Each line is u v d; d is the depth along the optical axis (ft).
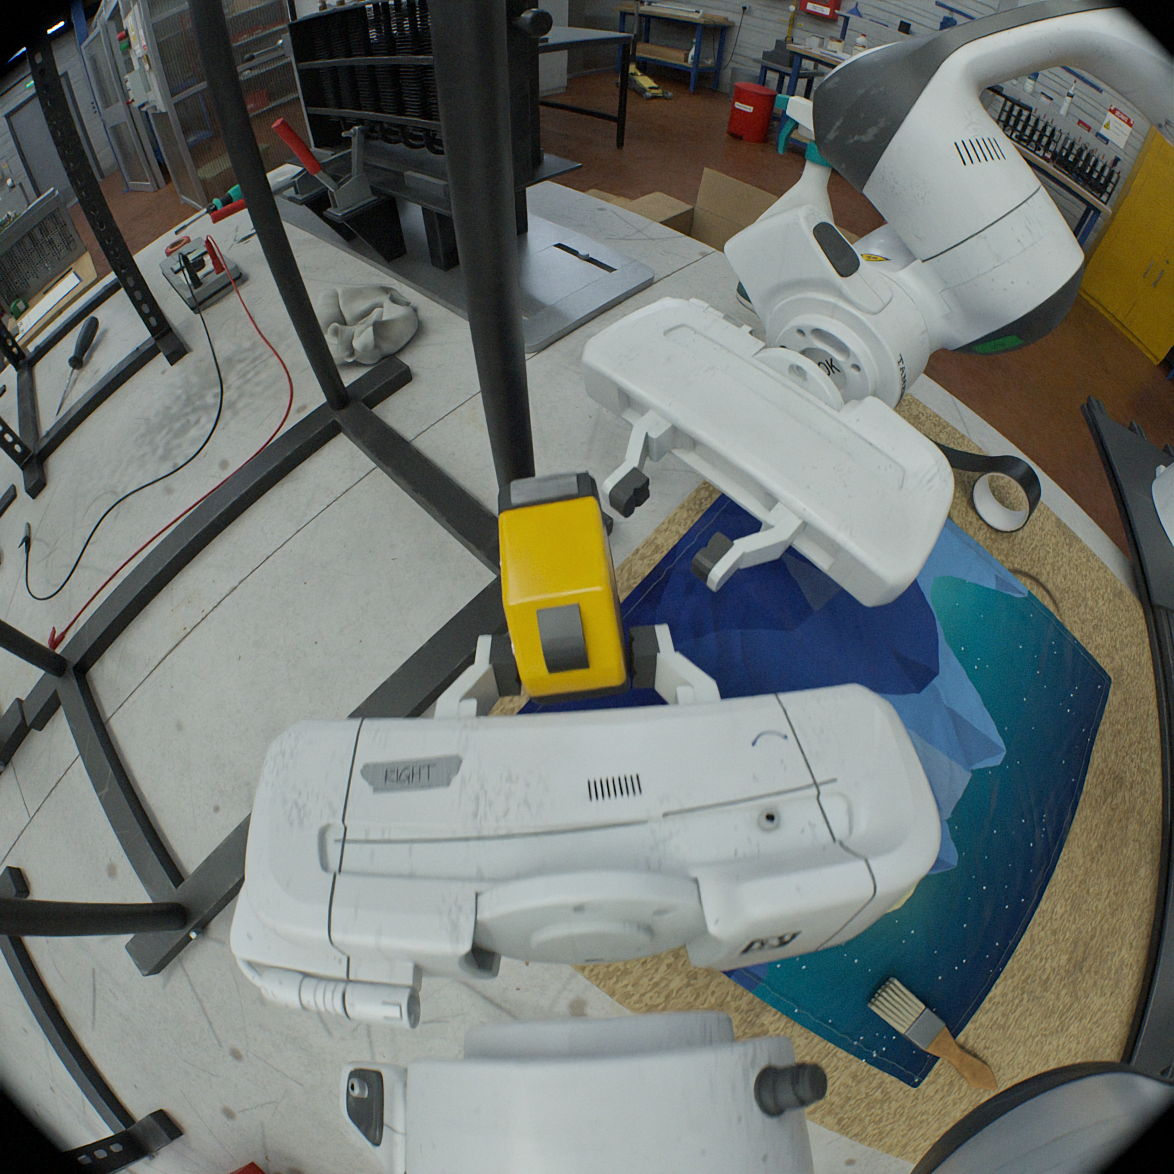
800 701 0.524
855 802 0.426
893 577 0.688
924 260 0.756
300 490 1.506
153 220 8.610
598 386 0.917
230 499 1.412
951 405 1.789
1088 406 1.761
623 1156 0.169
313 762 0.475
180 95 5.380
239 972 0.905
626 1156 0.169
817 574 1.356
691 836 0.425
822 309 0.811
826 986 0.910
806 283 0.801
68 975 0.764
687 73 12.248
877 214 8.260
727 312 1.929
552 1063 0.218
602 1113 0.191
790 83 7.847
